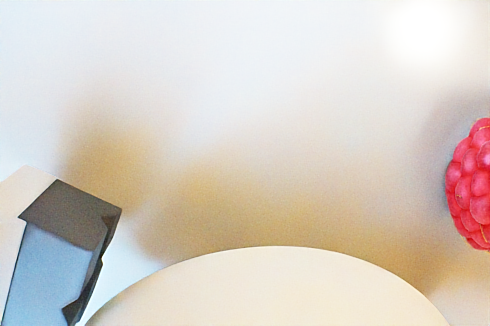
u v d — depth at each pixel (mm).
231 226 89
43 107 79
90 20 76
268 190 87
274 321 60
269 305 62
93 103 80
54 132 81
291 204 88
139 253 89
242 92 81
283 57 80
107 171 84
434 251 94
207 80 80
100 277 90
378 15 79
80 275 62
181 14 77
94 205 71
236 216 88
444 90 84
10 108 79
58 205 67
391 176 88
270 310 61
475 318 100
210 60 79
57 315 63
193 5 76
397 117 85
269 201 88
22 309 63
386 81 83
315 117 84
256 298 63
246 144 84
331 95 83
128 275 90
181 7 76
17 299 63
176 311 63
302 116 83
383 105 84
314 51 80
